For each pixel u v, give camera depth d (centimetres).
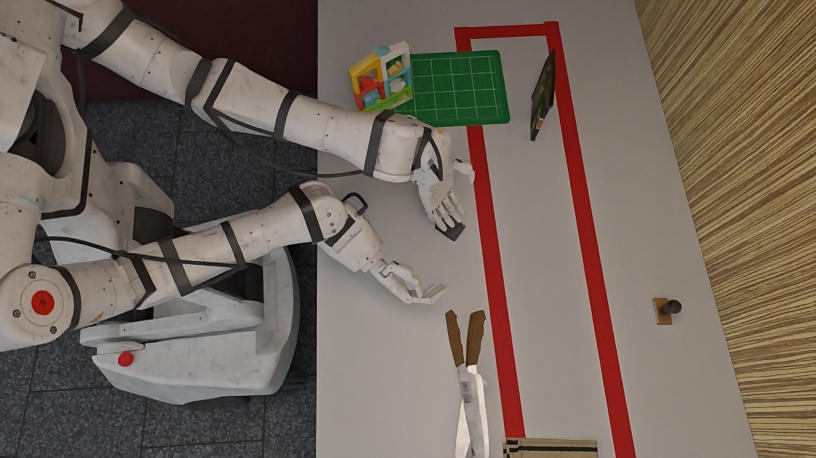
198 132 215.7
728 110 105.0
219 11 177.8
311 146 87.2
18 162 62.3
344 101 129.4
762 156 96.1
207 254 87.3
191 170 209.5
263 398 178.9
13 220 60.4
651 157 124.6
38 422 175.6
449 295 112.2
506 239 116.9
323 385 105.3
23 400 178.0
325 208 92.2
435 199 102.6
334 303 111.3
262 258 150.6
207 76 86.0
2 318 57.0
